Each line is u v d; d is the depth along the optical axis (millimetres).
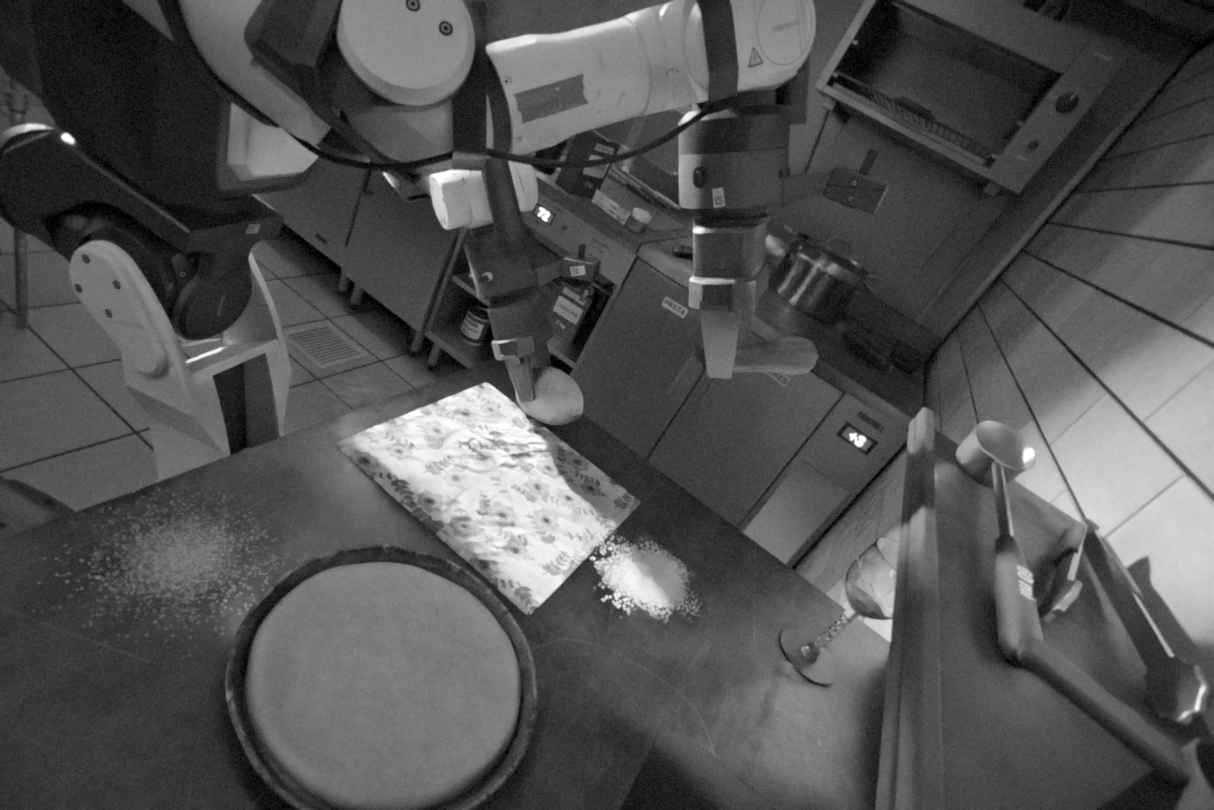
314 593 489
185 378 673
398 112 373
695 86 433
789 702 639
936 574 370
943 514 485
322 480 604
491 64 403
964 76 1985
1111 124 1891
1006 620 363
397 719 442
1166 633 486
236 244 674
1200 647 450
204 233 622
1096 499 695
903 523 455
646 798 485
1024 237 2062
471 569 597
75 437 1569
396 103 364
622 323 1974
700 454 1973
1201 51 1705
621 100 440
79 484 1474
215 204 637
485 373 892
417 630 505
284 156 614
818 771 584
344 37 345
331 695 435
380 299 2433
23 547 436
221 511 528
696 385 1917
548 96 411
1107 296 1089
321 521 565
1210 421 610
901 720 271
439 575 568
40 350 1737
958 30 1692
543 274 782
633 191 2394
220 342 2093
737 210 505
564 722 511
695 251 519
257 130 562
